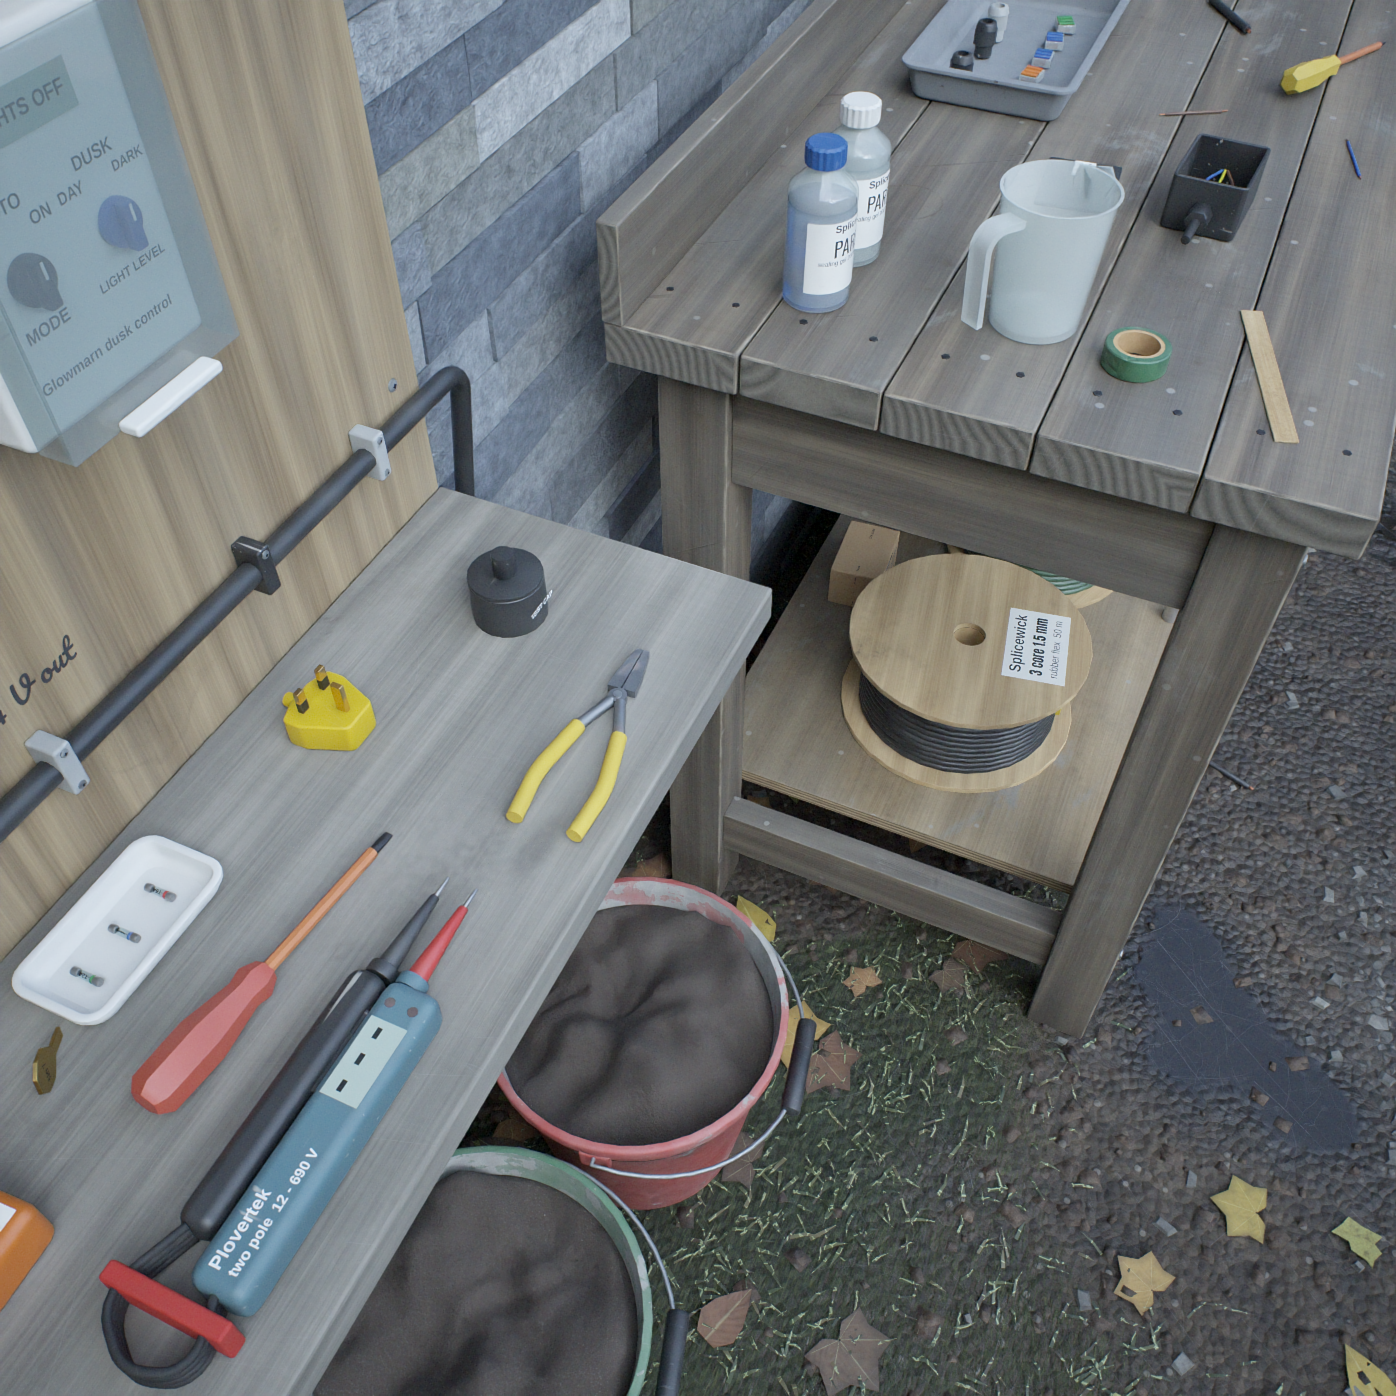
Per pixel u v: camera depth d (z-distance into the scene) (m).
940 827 1.584
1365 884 1.768
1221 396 1.025
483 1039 0.703
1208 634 1.106
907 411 1.031
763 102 1.224
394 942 0.721
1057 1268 1.429
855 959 1.687
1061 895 1.755
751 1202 1.481
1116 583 1.122
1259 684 2.011
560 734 0.832
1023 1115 1.550
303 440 0.842
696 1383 1.358
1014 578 1.688
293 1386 0.592
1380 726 1.954
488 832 0.794
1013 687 1.561
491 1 0.922
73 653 0.715
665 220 1.103
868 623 1.633
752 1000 1.371
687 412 1.177
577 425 1.269
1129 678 1.748
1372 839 1.817
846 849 1.586
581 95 1.084
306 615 0.906
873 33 1.463
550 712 0.858
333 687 0.812
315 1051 0.671
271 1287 0.610
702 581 0.942
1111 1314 1.404
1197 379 1.040
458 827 0.796
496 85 0.965
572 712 0.858
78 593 0.704
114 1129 0.670
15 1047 0.700
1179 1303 1.411
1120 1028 1.625
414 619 0.916
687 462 1.220
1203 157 1.223
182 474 0.749
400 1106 0.678
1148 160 1.284
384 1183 0.651
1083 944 1.478
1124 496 1.000
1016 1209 1.472
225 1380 0.592
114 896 0.758
